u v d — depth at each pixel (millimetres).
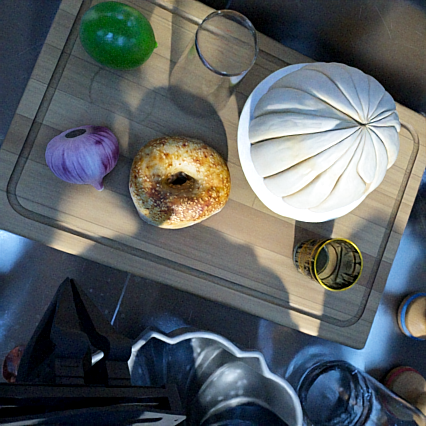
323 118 297
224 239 409
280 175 333
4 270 403
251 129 352
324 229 434
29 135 368
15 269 405
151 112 391
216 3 429
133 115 387
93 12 333
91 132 335
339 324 442
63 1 372
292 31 432
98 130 341
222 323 454
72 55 374
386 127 304
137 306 433
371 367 498
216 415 446
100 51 339
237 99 410
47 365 243
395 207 457
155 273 394
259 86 365
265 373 362
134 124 387
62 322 264
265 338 466
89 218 379
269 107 330
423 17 346
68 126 374
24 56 404
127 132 386
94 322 286
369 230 446
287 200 359
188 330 380
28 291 408
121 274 428
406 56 407
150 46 352
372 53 422
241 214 413
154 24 390
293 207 370
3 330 403
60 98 372
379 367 501
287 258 425
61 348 242
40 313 411
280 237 423
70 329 261
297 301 428
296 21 412
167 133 395
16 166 366
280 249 423
